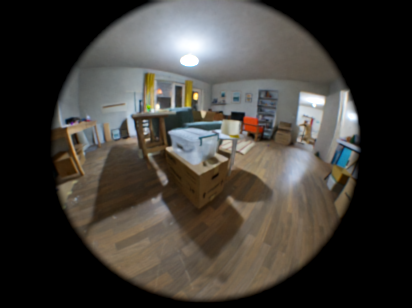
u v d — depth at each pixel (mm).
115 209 499
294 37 560
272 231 435
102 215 395
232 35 1048
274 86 2655
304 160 1516
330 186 601
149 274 181
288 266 168
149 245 345
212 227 529
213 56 1926
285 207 606
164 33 960
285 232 394
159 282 155
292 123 2568
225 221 574
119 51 1038
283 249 285
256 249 343
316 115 3906
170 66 2458
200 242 422
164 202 703
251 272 214
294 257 202
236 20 666
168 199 741
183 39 1222
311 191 692
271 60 1534
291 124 2579
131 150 1656
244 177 1095
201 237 456
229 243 412
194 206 702
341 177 439
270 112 2896
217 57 1962
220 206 710
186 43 1368
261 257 286
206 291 142
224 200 772
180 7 447
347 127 1164
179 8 463
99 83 1443
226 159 742
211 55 1882
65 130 413
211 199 770
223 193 855
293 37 572
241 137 1006
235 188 918
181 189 840
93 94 1428
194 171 572
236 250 362
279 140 2812
